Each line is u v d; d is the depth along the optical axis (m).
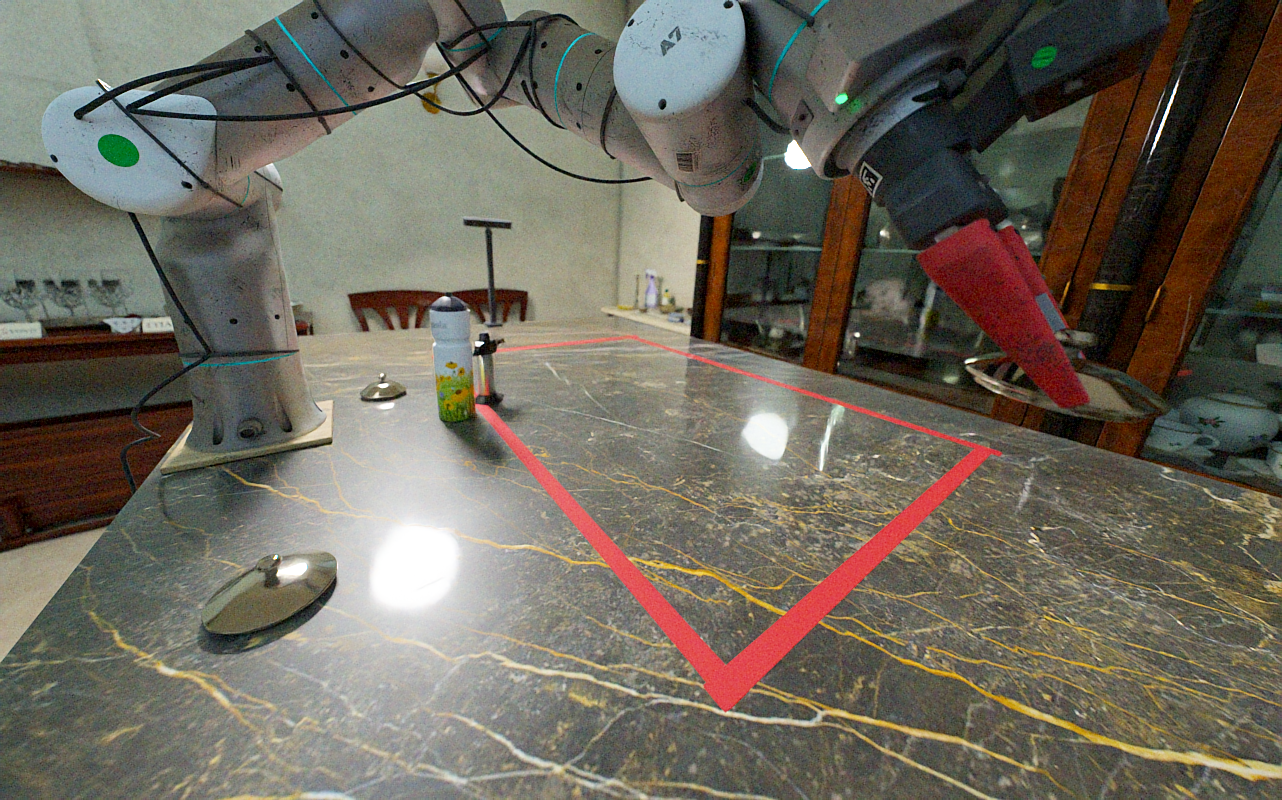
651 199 2.701
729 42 0.264
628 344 1.328
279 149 0.467
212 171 0.436
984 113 0.221
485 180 2.404
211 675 0.273
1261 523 0.505
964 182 0.198
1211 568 0.421
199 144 0.415
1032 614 0.354
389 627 0.313
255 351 0.539
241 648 0.292
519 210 2.568
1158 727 0.269
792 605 0.351
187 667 0.278
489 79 0.527
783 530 0.448
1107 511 0.514
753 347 1.734
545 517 0.451
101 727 0.242
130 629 0.302
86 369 1.674
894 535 0.448
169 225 0.499
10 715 0.246
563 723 0.255
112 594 0.330
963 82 0.216
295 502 0.456
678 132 0.302
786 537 0.437
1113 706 0.281
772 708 0.270
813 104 0.255
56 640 0.291
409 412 0.713
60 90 1.473
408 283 2.299
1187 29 0.701
